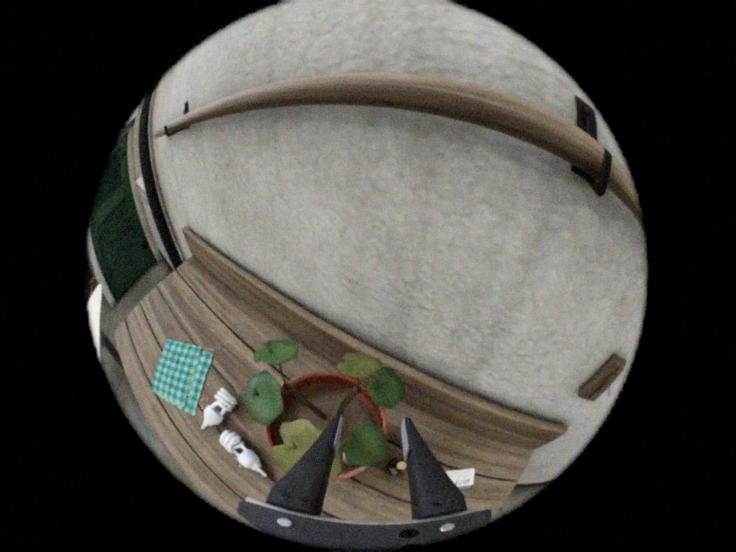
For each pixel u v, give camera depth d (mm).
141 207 1686
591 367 212
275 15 154
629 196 74
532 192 178
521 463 331
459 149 196
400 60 166
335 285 420
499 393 350
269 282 567
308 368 547
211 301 679
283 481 76
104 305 1520
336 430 129
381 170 253
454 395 375
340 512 292
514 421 326
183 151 492
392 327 400
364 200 289
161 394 420
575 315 205
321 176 302
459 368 368
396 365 422
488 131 171
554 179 158
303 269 447
